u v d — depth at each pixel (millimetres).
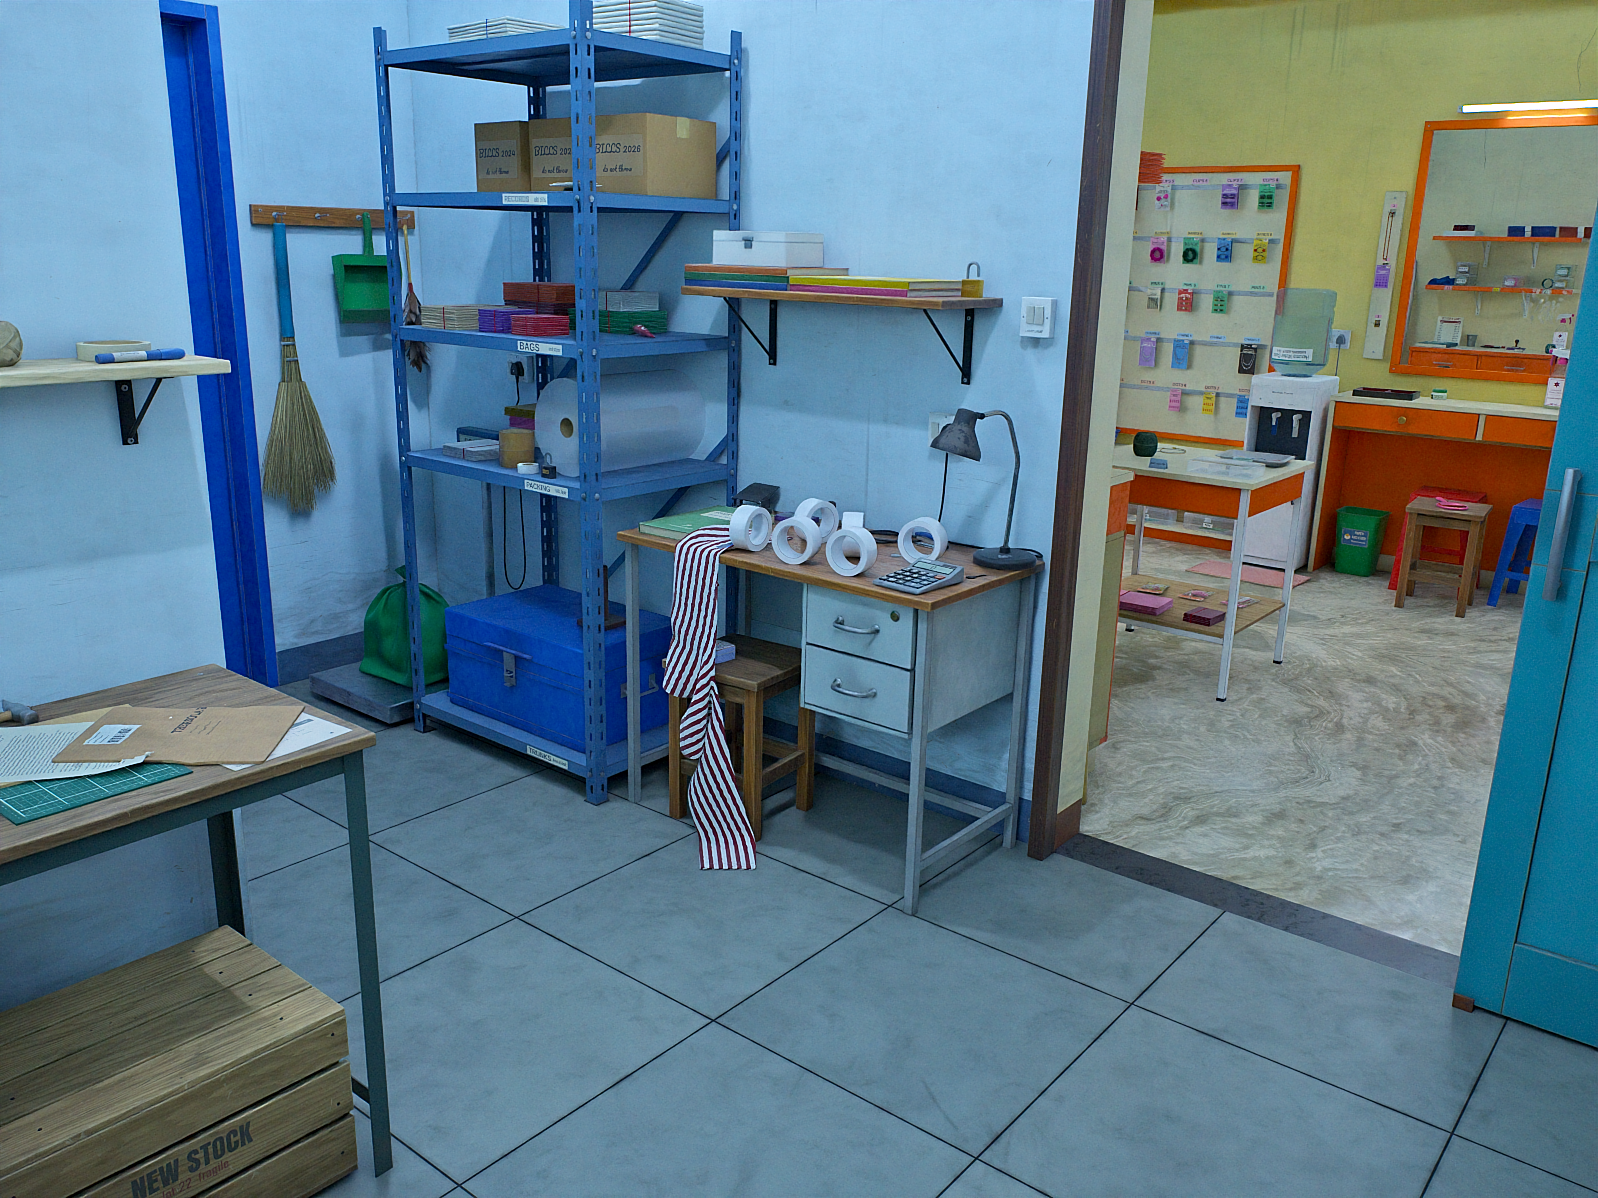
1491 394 5813
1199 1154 2164
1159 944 2819
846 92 3189
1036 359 3001
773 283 3110
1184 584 4938
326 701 4158
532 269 4054
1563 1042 2500
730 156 3380
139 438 2031
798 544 3180
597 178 3351
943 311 3135
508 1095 2271
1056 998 2606
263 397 4059
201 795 1692
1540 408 5626
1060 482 2950
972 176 3014
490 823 3322
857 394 3347
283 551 4211
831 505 3188
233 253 3895
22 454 1903
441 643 4109
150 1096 1769
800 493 3535
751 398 3581
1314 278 6197
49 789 1663
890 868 3133
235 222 3882
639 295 3546
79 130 1882
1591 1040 2469
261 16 3832
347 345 4252
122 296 1971
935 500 3257
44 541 1950
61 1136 1687
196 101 3822
